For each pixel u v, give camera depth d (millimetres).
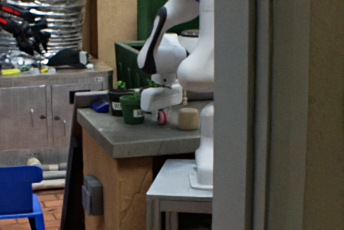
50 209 4778
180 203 2558
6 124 5284
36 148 5373
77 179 3814
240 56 1258
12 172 3692
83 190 3284
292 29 1141
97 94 3425
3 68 5550
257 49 1192
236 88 1286
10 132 5304
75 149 3555
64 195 3877
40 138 5360
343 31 1175
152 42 2862
